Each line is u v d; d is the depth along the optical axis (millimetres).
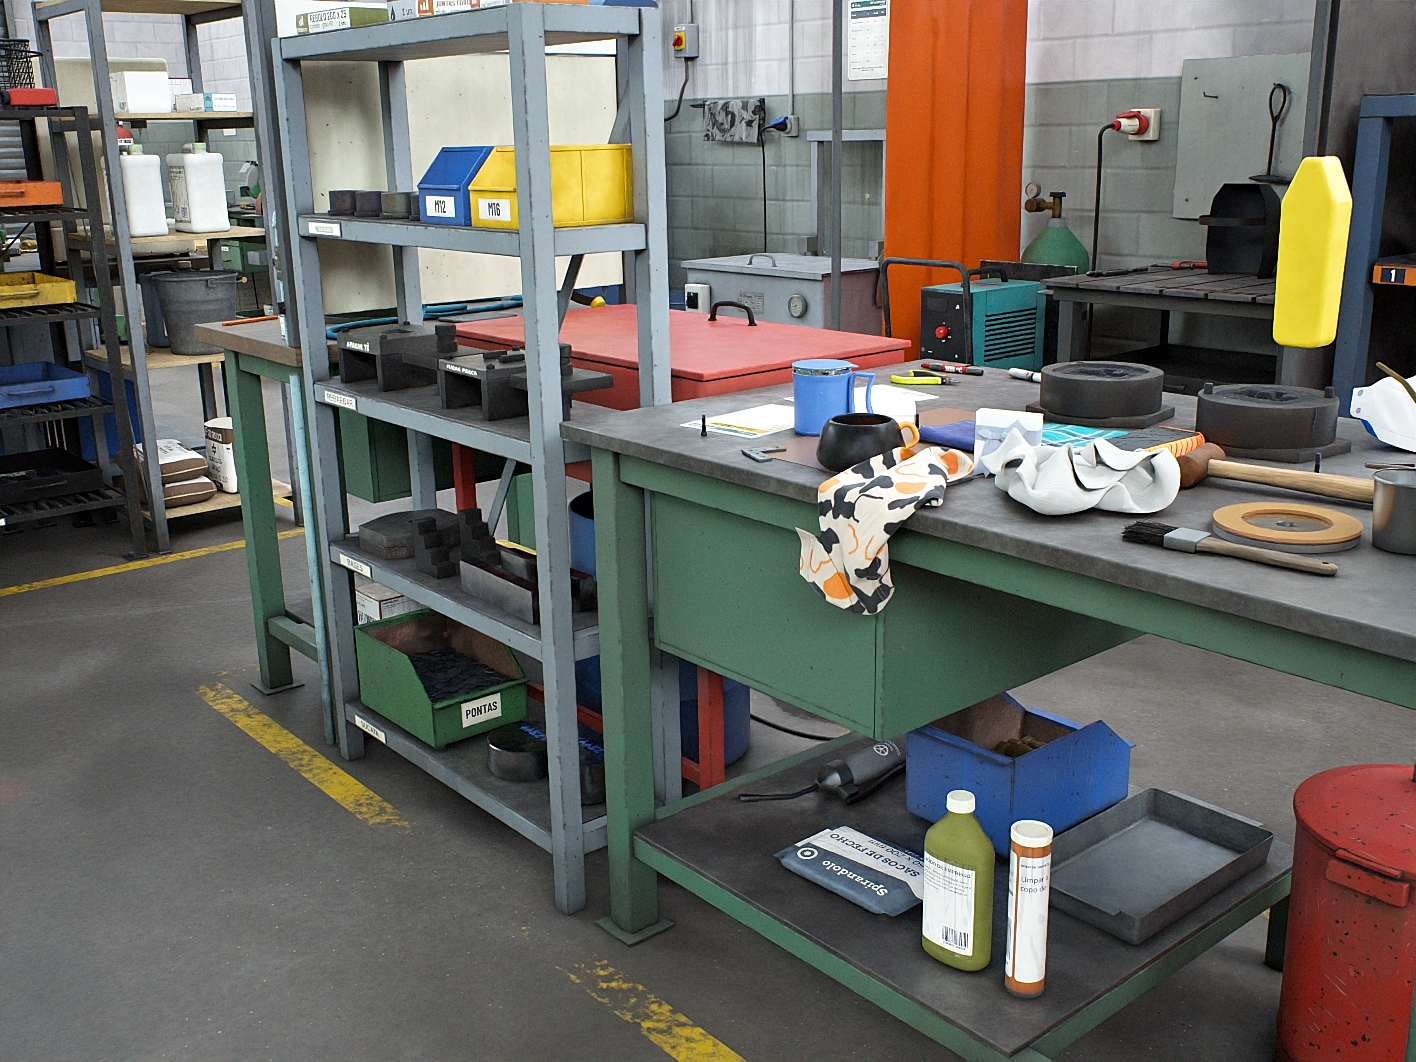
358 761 3077
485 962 2321
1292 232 1653
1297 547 1456
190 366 8492
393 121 2849
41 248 4779
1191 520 1585
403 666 2811
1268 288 3974
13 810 2885
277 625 3385
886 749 2491
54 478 4460
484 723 2837
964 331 4465
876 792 2445
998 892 2119
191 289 4630
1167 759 3004
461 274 3105
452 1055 2088
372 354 2851
